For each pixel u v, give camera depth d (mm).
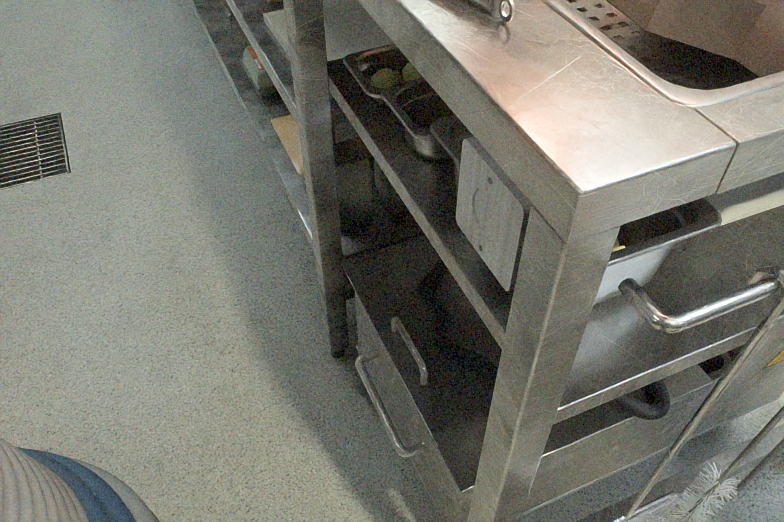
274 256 1566
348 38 1223
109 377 1340
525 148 396
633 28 642
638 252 544
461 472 847
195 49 2200
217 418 1278
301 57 868
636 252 544
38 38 2247
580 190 360
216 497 1172
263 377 1340
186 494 1176
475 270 664
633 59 445
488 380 932
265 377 1340
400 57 887
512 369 516
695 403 1009
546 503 1046
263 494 1176
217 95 2018
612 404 914
